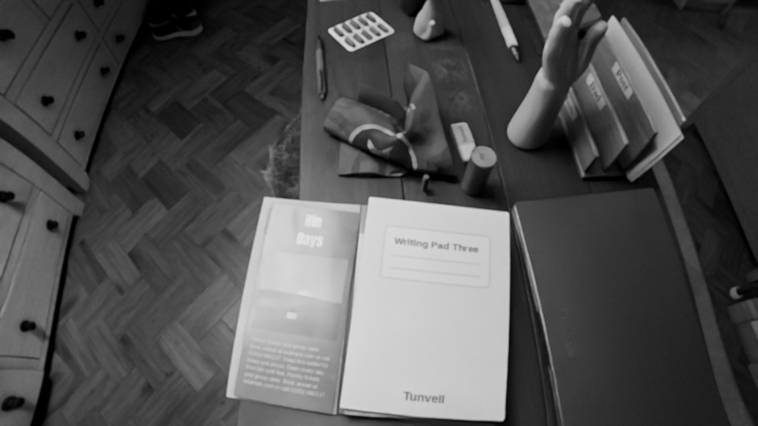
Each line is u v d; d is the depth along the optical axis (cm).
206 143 151.2
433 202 48.4
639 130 44.8
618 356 38.7
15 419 91.6
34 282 105.7
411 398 34.3
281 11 187.4
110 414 105.6
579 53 40.1
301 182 49.2
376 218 41.7
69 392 107.3
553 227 45.2
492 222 41.8
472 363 35.7
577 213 46.0
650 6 209.7
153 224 135.7
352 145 50.9
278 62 170.5
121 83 167.5
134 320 120.2
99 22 142.0
